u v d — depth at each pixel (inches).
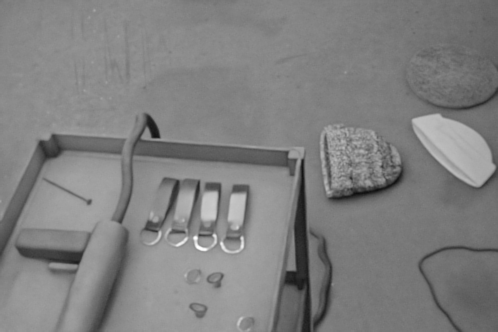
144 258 38.03
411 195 75.69
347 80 87.68
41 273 37.93
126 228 39.40
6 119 87.98
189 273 37.21
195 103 87.18
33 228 38.30
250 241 38.20
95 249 36.35
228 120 84.89
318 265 71.05
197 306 35.92
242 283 36.58
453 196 75.18
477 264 69.71
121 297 36.60
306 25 95.04
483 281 68.46
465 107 82.93
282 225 38.71
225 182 40.95
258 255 37.59
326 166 78.50
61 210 40.57
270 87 87.95
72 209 40.56
